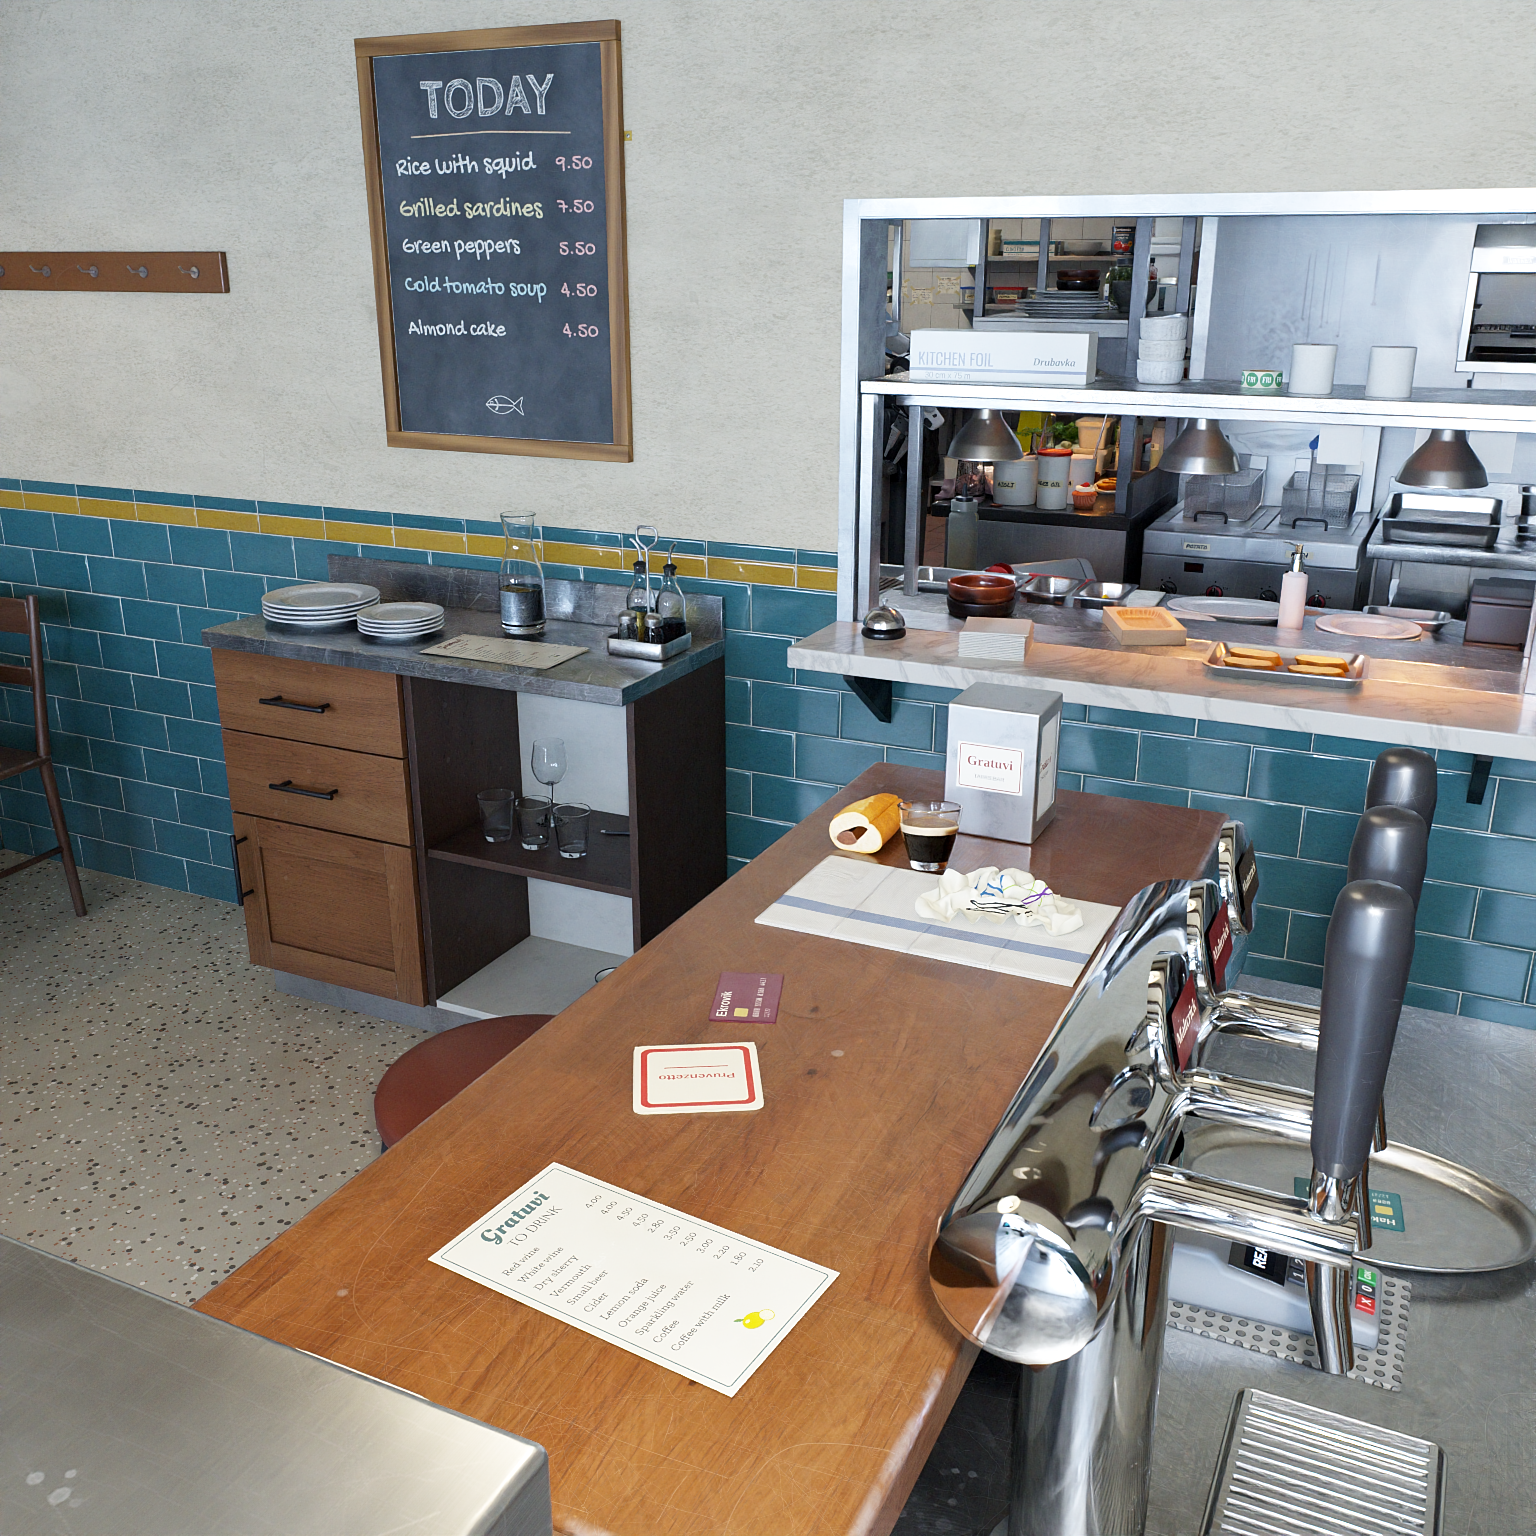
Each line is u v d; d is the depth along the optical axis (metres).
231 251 3.357
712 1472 0.749
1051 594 3.103
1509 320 4.407
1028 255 9.571
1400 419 2.538
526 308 3.062
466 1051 1.774
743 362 2.898
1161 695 2.492
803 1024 1.183
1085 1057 0.725
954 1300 0.634
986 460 2.841
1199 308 4.787
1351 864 0.692
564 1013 1.201
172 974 3.620
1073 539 4.466
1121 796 2.828
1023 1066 1.122
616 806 3.331
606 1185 0.978
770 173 2.762
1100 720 2.801
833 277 2.769
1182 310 4.803
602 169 2.896
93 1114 3.033
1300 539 4.208
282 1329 0.849
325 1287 0.883
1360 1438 0.978
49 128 3.480
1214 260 4.727
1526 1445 1.004
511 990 3.289
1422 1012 1.574
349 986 3.324
